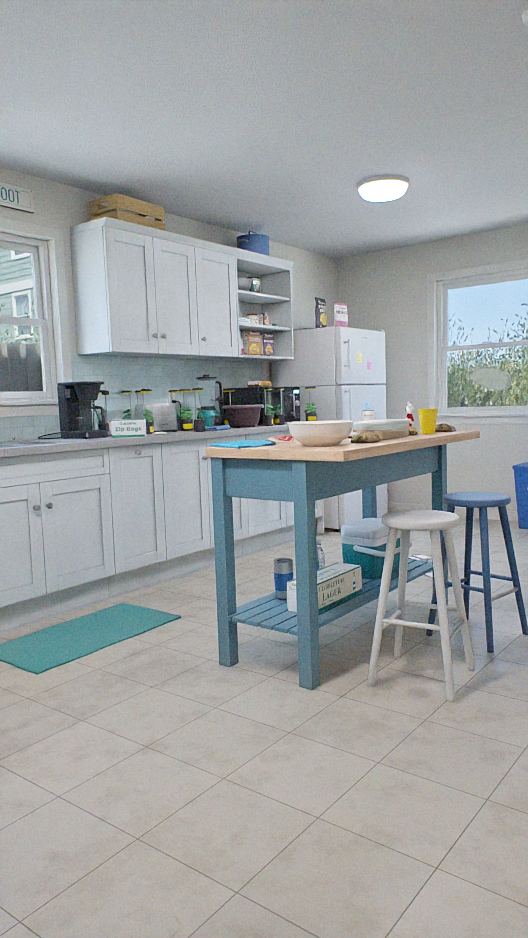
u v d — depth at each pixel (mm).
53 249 4137
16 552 3365
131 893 1563
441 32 2590
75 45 2595
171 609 3666
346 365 5412
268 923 1460
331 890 1549
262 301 5523
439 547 2498
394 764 2060
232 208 4806
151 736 2281
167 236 4407
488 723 2297
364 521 3483
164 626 3392
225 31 2527
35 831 1801
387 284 6354
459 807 1840
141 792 1958
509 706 2416
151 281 4323
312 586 2571
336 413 5482
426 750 2135
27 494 3394
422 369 6224
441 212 5109
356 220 5245
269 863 1644
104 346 4126
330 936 1421
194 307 4636
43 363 4187
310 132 3493
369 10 2426
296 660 2894
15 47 2601
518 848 1673
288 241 5859
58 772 2082
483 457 5960
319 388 5544
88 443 3625
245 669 2816
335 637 3155
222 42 2602
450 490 6174
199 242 4632
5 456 3249
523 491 5450
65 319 4202
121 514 3870
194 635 3246
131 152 3689
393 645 3032
